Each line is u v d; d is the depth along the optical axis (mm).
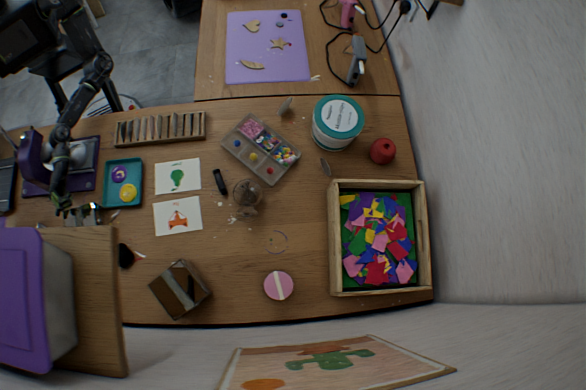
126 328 816
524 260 544
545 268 478
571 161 404
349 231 897
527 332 336
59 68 1139
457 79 744
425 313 748
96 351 337
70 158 913
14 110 1899
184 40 2110
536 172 503
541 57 431
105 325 347
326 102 919
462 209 792
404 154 1025
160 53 2072
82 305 350
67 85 1973
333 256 863
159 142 971
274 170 981
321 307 892
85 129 974
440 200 909
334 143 938
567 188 420
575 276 393
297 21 1134
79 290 355
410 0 880
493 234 658
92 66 876
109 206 896
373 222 897
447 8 708
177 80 2020
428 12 802
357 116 915
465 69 699
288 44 1101
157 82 2009
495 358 283
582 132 368
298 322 916
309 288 904
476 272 726
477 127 692
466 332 447
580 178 385
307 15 1149
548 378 178
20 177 932
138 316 846
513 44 501
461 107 749
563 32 353
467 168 756
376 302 905
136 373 367
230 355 511
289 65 1077
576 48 335
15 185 919
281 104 1037
